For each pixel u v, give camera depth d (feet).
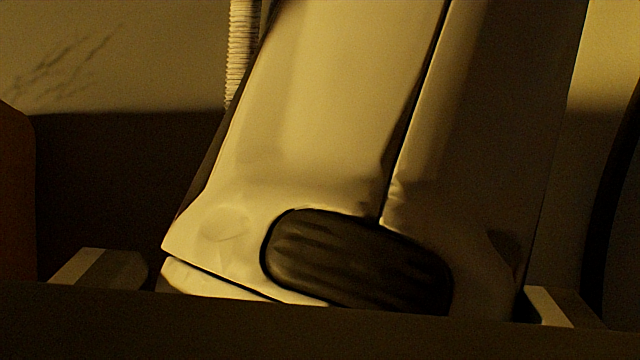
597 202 0.965
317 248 0.435
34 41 0.997
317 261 0.434
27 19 0.999
